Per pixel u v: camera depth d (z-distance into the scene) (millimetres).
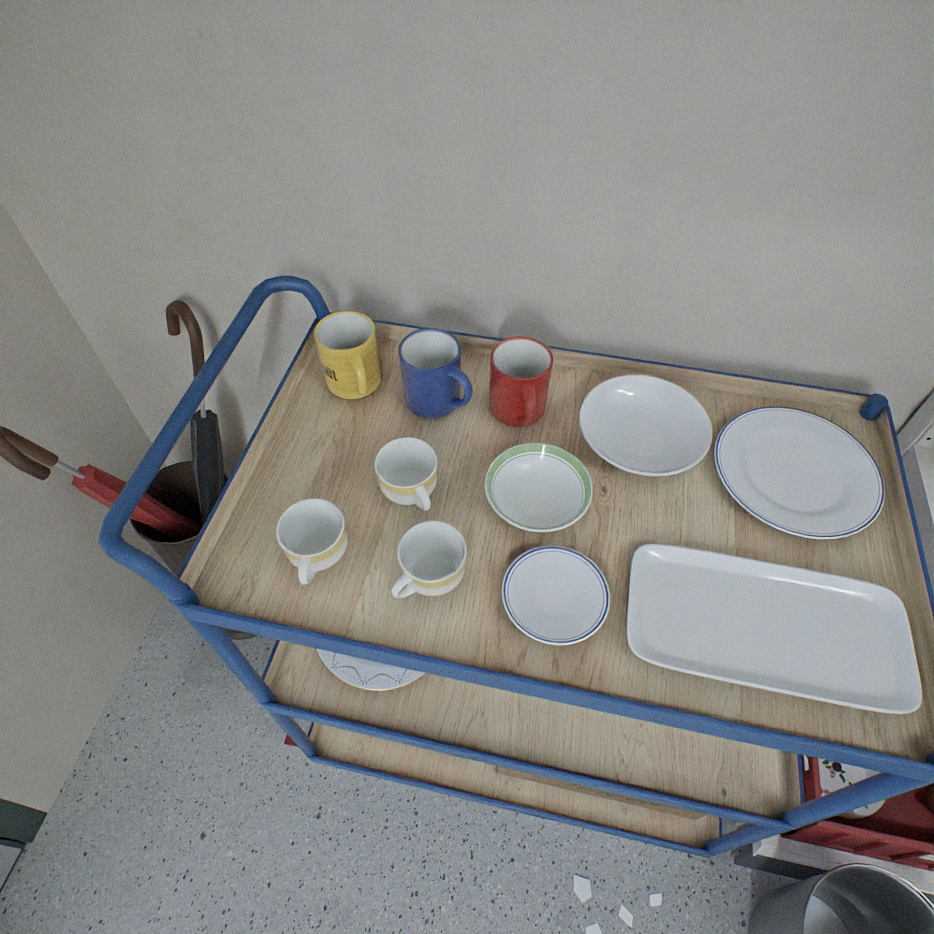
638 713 643
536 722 994
